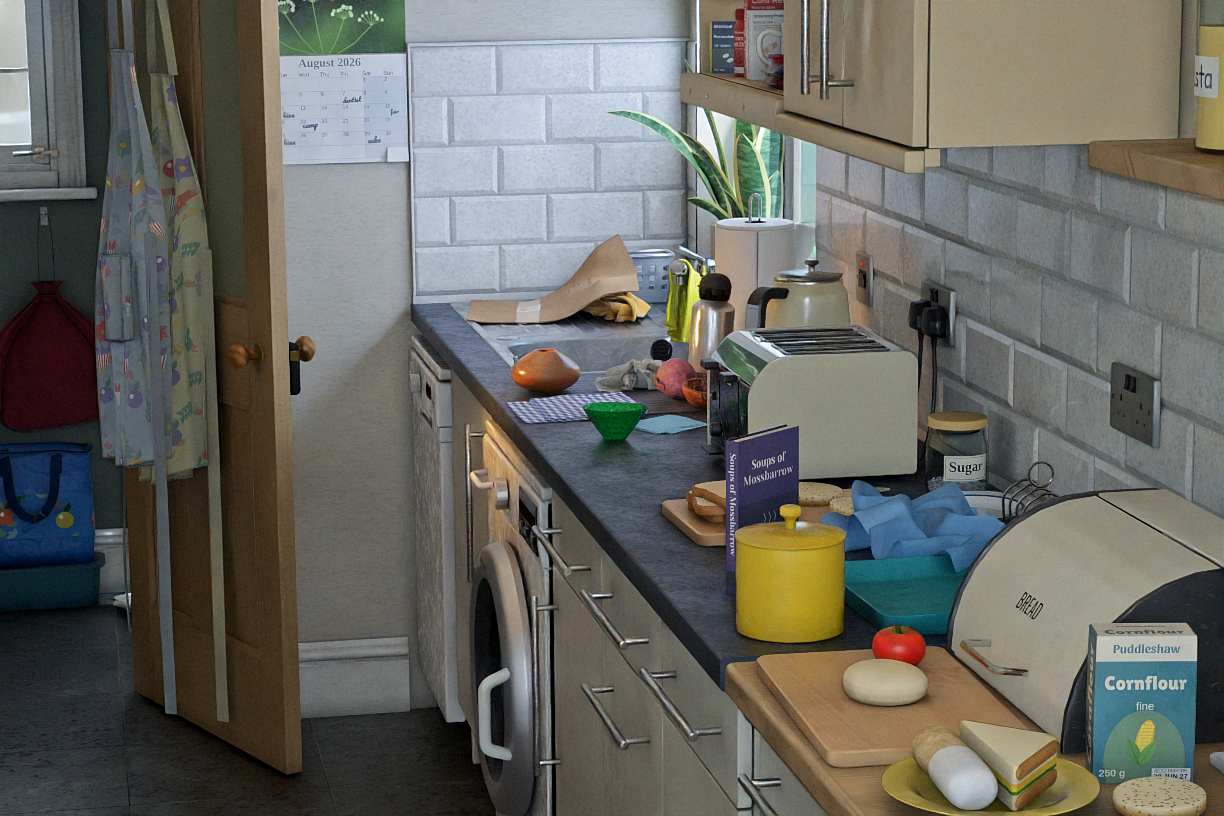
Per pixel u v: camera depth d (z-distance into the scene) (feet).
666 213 19.416
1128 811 8.380
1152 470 11.181
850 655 10.012
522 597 14.754
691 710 11.049
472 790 17.922
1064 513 10.031
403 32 18.830
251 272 17.769
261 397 17.855
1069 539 9.767
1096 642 8.641
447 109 18.984
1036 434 12.548
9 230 22.471
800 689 9.590
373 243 19.066
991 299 13.052
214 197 18.225
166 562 18.209
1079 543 9.690
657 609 11.301
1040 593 9.576
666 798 11.618
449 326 18.153
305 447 19.235
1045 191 12.270
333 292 19.073
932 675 9.746
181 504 19.174
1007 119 10.658
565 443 14.236
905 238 14.360
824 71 11.319
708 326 15.516
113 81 18.078
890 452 13.202
